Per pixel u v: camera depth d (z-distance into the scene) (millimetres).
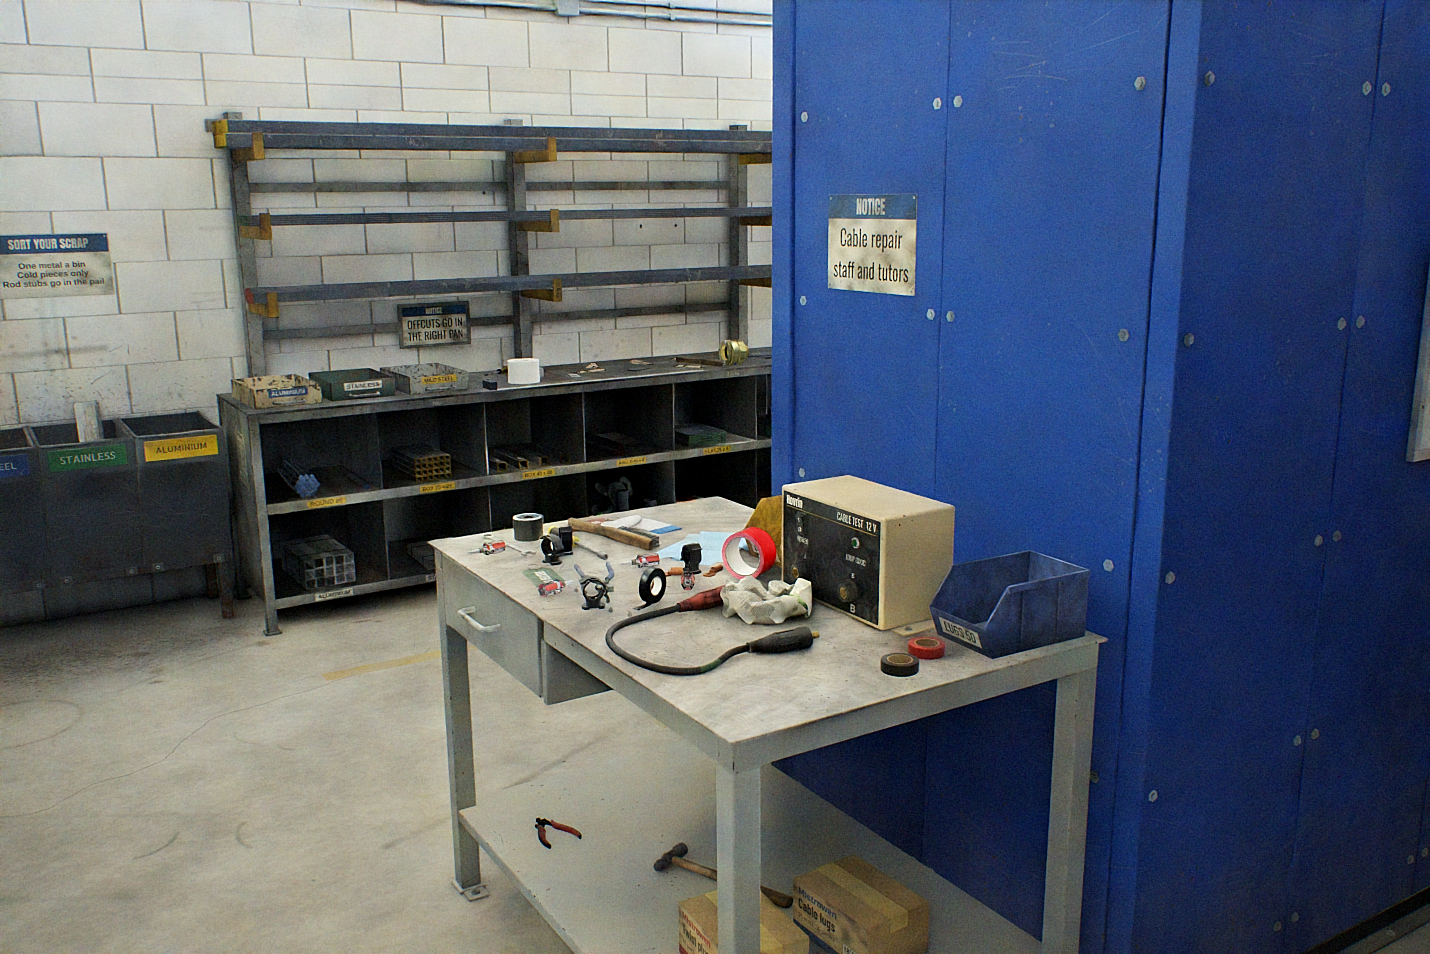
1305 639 2458
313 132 4903
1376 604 2573
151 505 4741
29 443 4541
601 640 2227
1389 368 2432
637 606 2410
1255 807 2478
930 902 2580
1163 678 2238
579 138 5494
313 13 5153
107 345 4983
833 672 2066
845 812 3086
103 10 4754
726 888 1894
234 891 3056
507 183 5705
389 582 5080
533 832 2883
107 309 4958
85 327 4929
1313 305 2262
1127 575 2233
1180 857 2374
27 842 3301
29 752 3843
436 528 5765
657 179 6136
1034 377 2362
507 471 5303
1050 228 2281
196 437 4731
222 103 5036
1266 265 2168
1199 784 2361
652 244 6191
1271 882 2564
